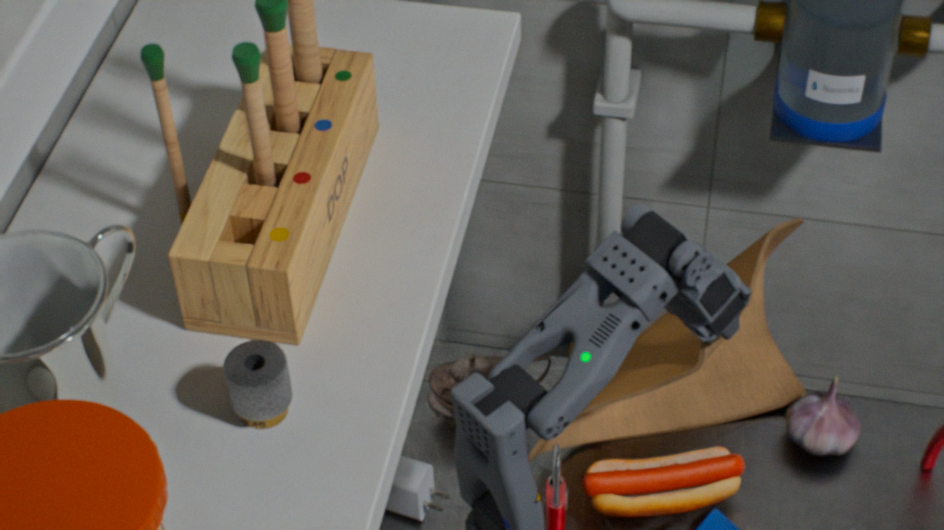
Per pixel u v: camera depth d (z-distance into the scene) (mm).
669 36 1536
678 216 1704
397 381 640
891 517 1250
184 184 679
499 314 1874
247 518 595
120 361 651
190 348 655
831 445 1268
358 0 819
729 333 1122
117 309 672
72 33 279
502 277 1827
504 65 780
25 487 527
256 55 613
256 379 605
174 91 771
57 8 272
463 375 1283
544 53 1581
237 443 620
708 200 1678
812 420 1269
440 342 1389
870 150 1426
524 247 1785
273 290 632
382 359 649
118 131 752
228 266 627
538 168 1694
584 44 1563
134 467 532
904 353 1785
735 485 1238
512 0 1542
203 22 809
